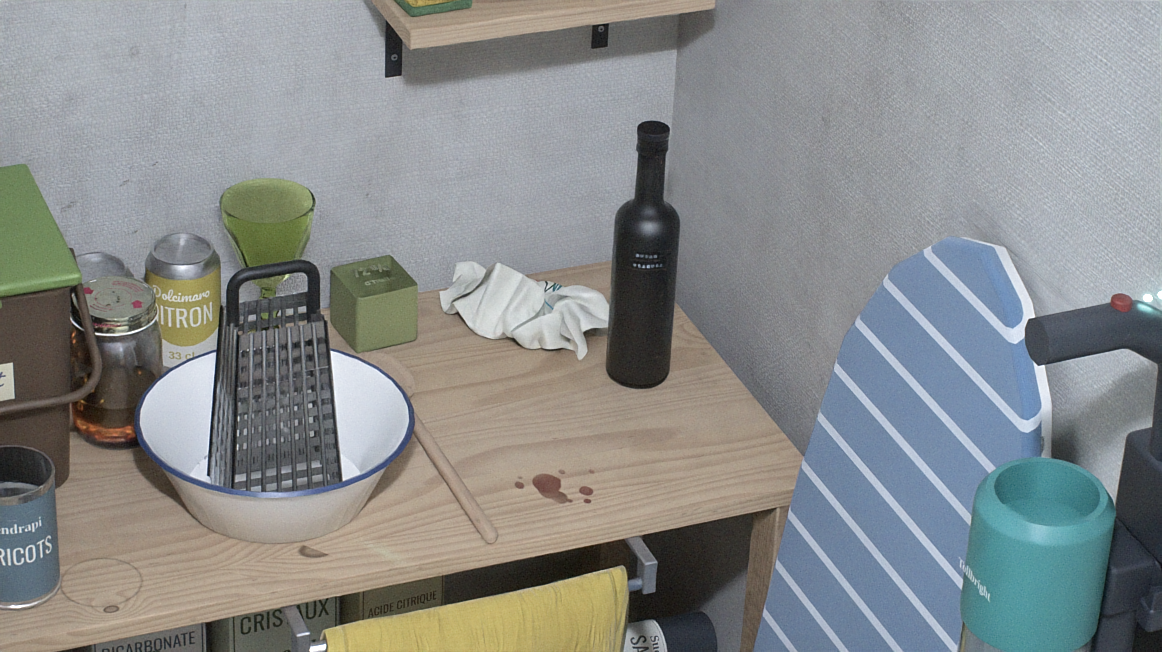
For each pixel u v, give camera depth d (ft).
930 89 7.457
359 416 8.114
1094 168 6.766
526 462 8.188
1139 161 6.577
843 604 7.785
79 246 8.477
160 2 8.186
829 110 8.024
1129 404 6.786
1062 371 7.056
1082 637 6.314
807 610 7.966
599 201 9.113
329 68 8.504
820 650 7.907
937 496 7.336
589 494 8.064
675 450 8.274
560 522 7.946
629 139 9.040
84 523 7.836
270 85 8.457
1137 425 6.767
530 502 8.021
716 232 8.884
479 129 8.810
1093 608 6.296
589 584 7.863
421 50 8.594
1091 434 6.973
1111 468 6.909
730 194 8.740
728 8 8.538
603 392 8.517
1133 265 6.673
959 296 7.213
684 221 9.102
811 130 8.150
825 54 7.990
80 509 7.890
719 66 8.665
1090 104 6.736
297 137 8.579
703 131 8.853
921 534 7.412
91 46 8.171
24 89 8.156
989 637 6.317
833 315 8.209
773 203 8.465
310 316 7.821
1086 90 6.742
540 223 9.069
